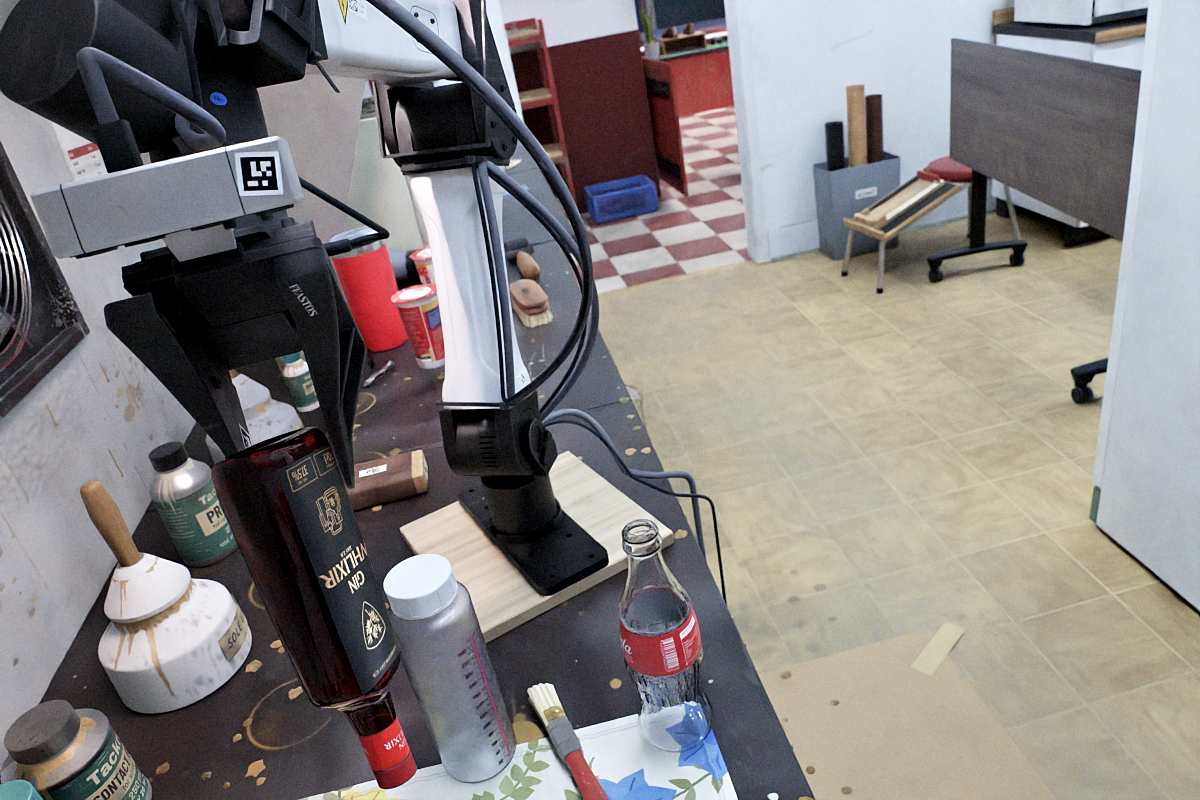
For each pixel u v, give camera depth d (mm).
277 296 372
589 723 596
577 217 484
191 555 846
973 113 2979
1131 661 1618
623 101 5030
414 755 596
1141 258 1616
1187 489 1632
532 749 582
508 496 739
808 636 1833
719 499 2342
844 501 2237
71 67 313
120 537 651
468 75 439
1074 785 1414
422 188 652
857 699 1655
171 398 1122
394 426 1068
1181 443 1621
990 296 3214
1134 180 1589
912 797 1447
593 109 5020
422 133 637
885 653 1746
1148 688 1556
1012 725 1542
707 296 3701
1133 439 1759
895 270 3605
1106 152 2240
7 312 824
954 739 1534
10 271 833
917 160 3885
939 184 3376
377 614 396
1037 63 2498
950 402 2584
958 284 3364
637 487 853
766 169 3780
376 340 1292
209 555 849
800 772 532
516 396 650
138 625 658
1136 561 1853
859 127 3592
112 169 299
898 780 1481
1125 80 2100
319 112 1264
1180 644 1631
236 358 417
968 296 3247
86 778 542
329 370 379
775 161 3771
